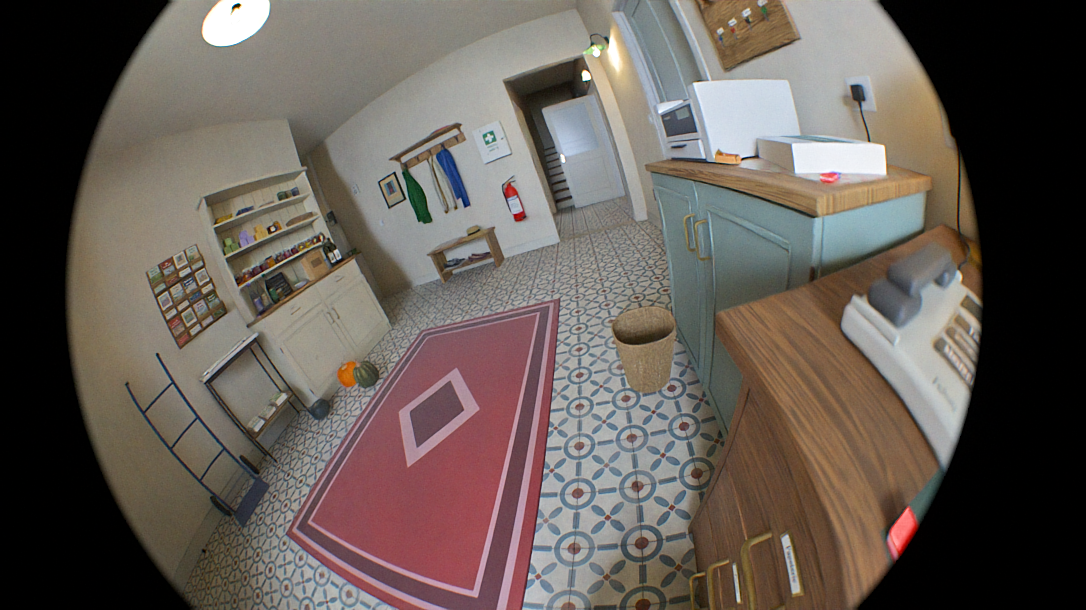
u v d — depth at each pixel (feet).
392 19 4.558
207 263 3.856
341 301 7.093
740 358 0.584
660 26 3.232
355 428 4.537
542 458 3.019
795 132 1.347
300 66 4.295
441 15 5.300
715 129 1.576
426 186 10.887
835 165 0.691
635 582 1.355
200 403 2.968
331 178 11.177
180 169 2.713
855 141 0.592
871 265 0.467
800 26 0.679
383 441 4.034
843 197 0.537
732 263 1.577
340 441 4.278
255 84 3.576
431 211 11.387
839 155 0.647
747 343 0.576
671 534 1.647
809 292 0.584
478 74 8.442
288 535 2.153
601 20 5.221
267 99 4.566
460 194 10.774
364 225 12.156
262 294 4.882
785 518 0.351
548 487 2.638
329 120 8.626
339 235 12.239
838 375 0.333
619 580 1.428
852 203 0.528
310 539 2.161
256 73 3.235
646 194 9.262
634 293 5.727
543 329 5.728
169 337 2.528
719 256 1.774
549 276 8.256
